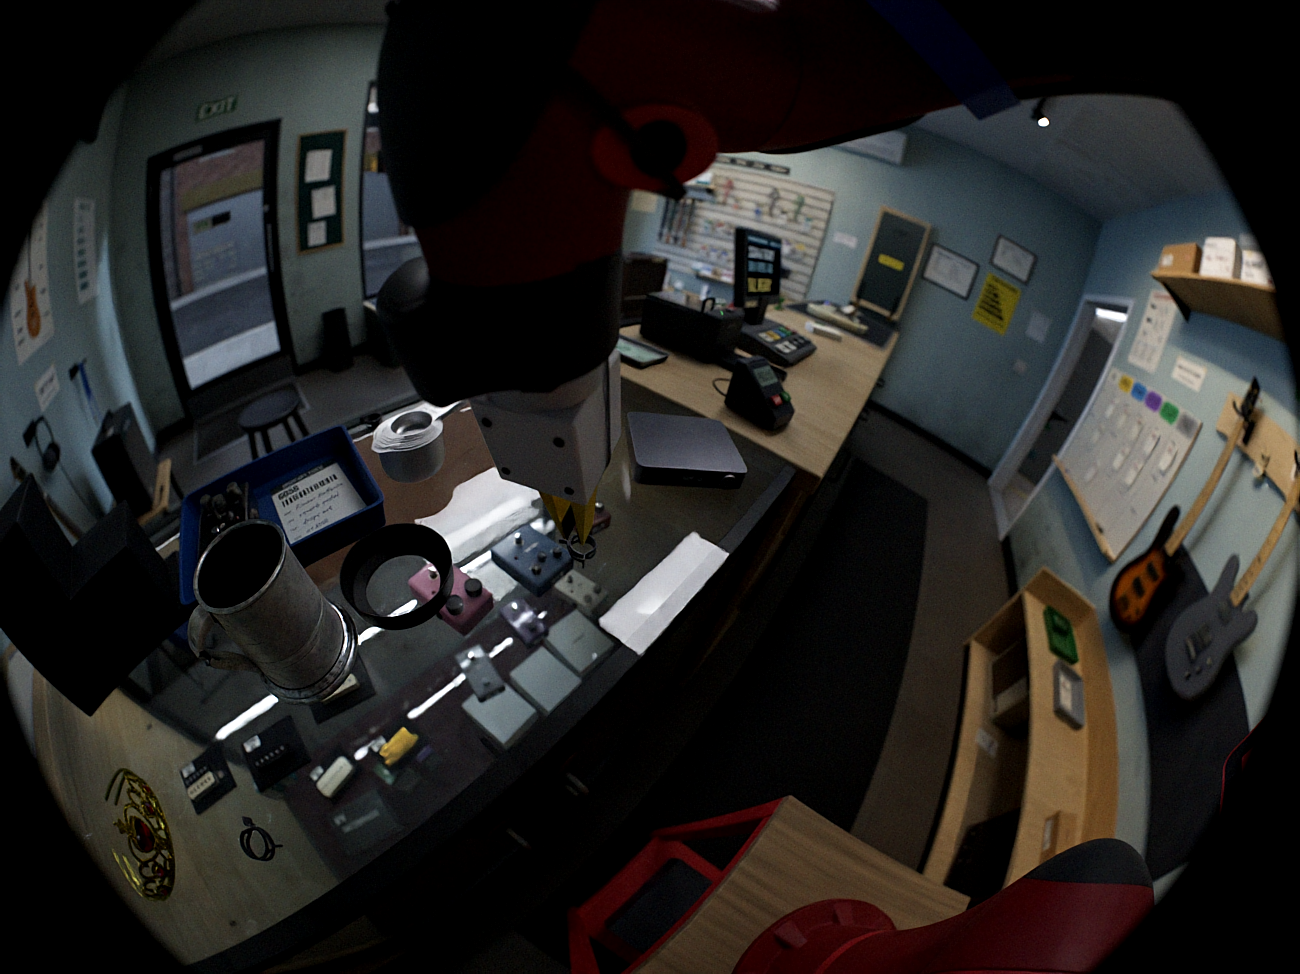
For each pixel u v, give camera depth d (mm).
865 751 1076
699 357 885
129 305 851
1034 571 1616
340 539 328
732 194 3376
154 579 174
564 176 93
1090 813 362
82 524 400
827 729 1145
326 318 2197
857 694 1261
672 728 1114
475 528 1613
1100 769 448
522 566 627
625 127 83
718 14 62
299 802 547
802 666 1343
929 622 1578
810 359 1110
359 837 529
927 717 1181
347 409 2130
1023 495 2999
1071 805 434
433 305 120
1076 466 1491
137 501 673
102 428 482
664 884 579
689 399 717
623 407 785
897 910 211
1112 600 773
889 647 1444
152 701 258
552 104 72
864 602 1631
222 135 791
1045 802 480
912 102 78
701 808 915
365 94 1426
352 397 2245
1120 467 1027
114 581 124
